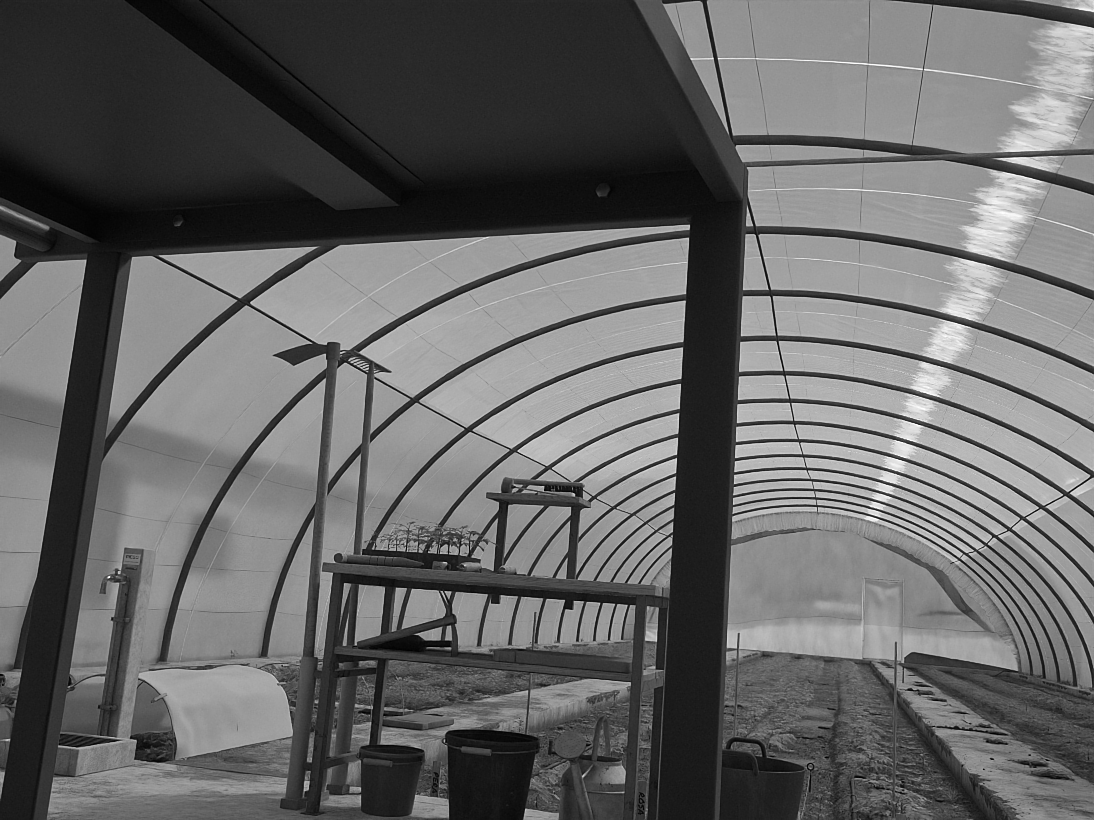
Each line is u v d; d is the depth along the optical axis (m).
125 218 0.677
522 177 0.574
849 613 27.198
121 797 3.422
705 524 0.510
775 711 9.885
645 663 15.563
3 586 7.023
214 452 8.486
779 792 3.160
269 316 7.550
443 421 11.228
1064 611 19.038
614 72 0.455
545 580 3.295
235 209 0.647
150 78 0.468
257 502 9.441
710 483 0.513
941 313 9.207
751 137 6.591
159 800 3.416
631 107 0.485
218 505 8.852
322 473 3.619
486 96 0.486
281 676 8.884
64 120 0.549
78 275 6.153
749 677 14.235
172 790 3.591
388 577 3.657
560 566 19.415
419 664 12.067
